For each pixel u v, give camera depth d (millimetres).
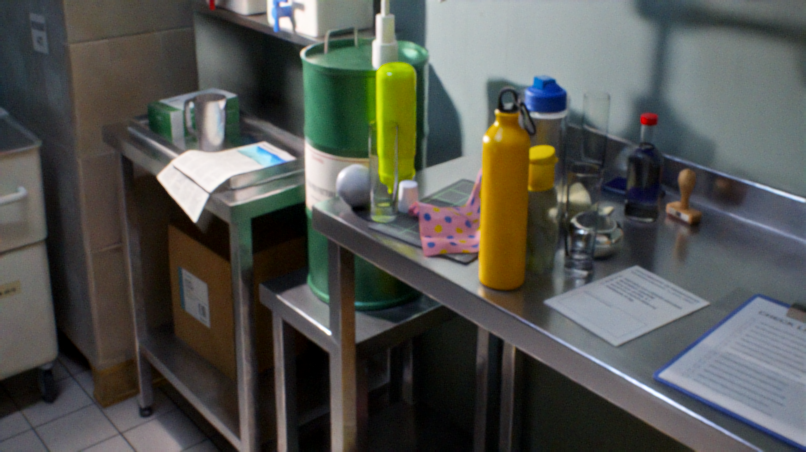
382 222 1601
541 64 1991
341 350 1746
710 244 1544
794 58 1547
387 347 1937
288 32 2280
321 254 2004
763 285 1408
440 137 2298
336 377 1773
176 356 2655
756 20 1588
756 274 1443
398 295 2011
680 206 1635
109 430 2755
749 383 1149
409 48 2071
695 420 1096
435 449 2314
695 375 1165
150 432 2749
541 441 2214
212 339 2585
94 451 2663
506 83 2084
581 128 1895
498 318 1338
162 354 2664
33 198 2647
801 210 1552
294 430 2216
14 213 2620
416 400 2499
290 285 2102
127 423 2788
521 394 2182
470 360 2367
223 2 2526
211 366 2609
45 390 2849
